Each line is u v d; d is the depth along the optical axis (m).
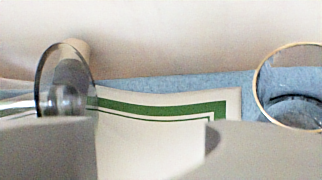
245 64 0.371
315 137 0.063
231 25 0.317
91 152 0.104
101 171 0.295
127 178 0.288
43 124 0.073
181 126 0.300
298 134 0.067
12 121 0.077
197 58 0.363
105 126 0.311
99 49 0.354
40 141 0.072
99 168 0.296
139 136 0.302
